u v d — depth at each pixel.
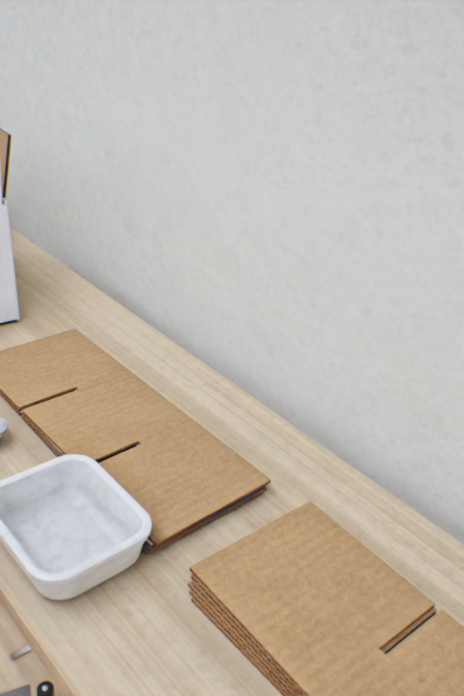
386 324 0.485
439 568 0.407
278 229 0.538
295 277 0.541
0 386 0.506
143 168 0.651
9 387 0.506
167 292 0.690
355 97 0.443
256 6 0.481
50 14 0.686
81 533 0.402
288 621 0.344
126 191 0.686
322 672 0.321
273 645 0.331
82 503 0.421
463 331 0.438
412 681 0.322
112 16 0.610
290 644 0.333
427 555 0.415
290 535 0.395
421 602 0.362
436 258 0.436
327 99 0.460
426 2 0.386
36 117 0.779
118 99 0.645
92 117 0.689
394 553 0.414
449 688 0.320
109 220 0.730
